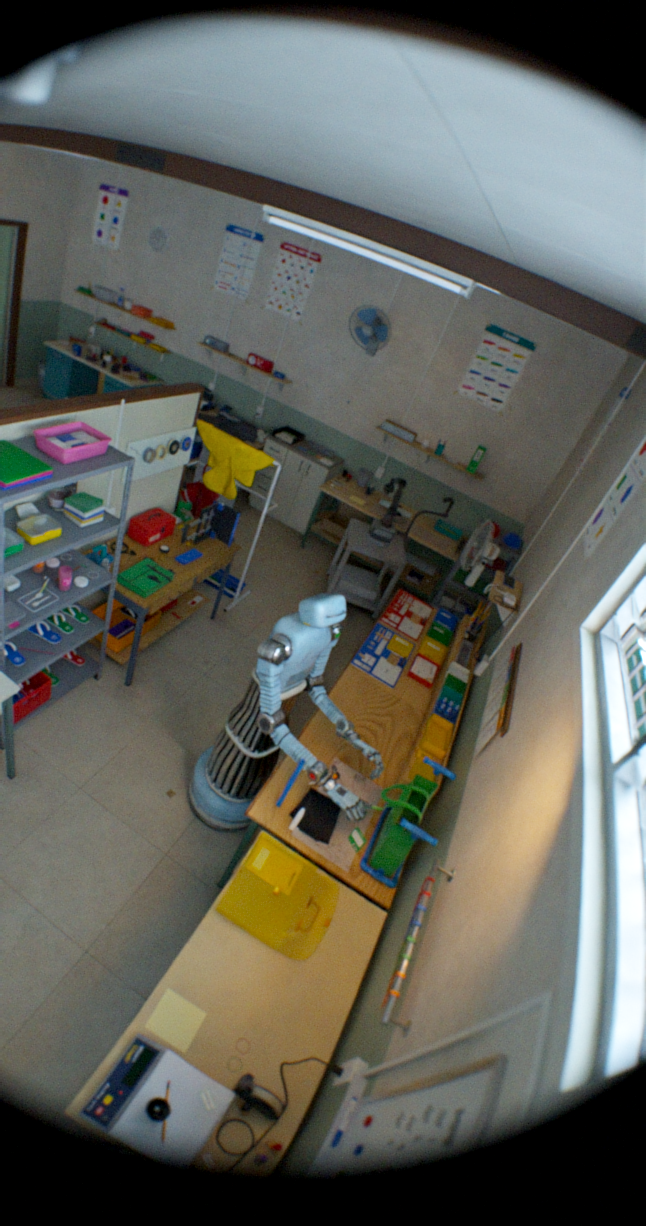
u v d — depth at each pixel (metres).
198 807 2.770
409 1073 1.047
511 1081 0.724
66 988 1.969
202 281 5.594
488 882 1.344
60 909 2.216
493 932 1.144
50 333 6.707
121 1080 1.228
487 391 4.800
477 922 1.255
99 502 2.571
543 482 4.903
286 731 2.170
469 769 2.189
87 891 2.323
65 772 2.768
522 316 4.405
